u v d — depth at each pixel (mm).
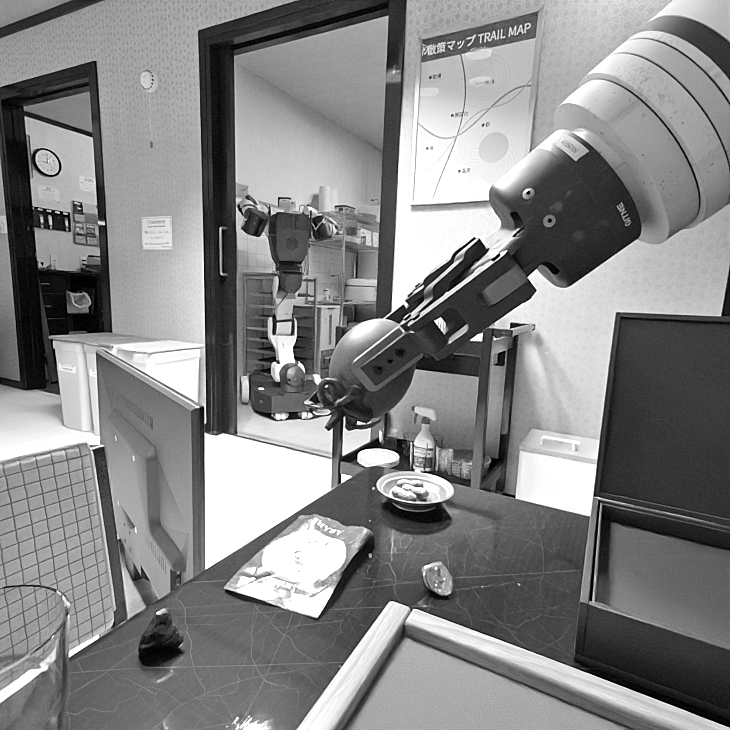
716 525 487
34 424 2783
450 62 1813
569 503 1520
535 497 1569
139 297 2866
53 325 4653
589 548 428
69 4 2795
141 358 2332
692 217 244
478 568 474
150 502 1166
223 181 2498
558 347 1764
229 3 2287
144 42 2583
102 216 2917
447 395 1996
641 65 222
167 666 339
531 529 558
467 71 1788
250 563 448
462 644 342
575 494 1508
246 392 3356
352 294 4795
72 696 314
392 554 492
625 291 1640
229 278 2562
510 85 1723
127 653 350
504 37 1714
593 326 1700
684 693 329
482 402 1490
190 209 2576
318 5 2054
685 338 531
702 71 210
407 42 1899
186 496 998
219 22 2329
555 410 1796
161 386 1112
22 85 3127
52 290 4610
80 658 345
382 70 3433
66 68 2898
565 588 448
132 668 337
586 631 354
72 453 554
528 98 1699
